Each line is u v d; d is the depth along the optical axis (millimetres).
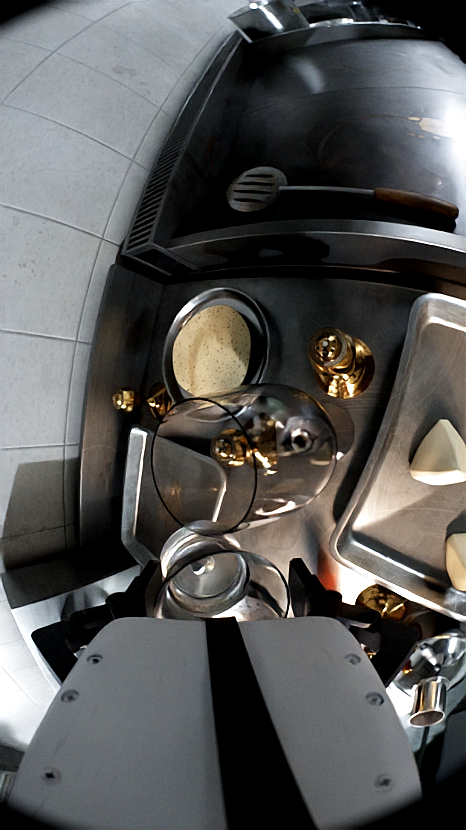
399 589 174
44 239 294
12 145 169
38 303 329
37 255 297
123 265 419
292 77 213
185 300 420
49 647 62
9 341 313
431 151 125
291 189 271
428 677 93
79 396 439
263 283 321
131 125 283
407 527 203
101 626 85
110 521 522
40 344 355
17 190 222
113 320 403
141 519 508
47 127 187
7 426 344
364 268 244
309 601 98
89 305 399
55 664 54
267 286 317
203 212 369
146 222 346
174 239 334
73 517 489
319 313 273
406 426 212
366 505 237
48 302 342
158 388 448
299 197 272
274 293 311
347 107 176
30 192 239
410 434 209
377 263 221
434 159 128
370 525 231
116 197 348
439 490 183
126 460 477
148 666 51
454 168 113
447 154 110
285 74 220
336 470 263
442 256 147
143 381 494
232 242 286
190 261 380
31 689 421
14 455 364
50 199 269
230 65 217
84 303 390
